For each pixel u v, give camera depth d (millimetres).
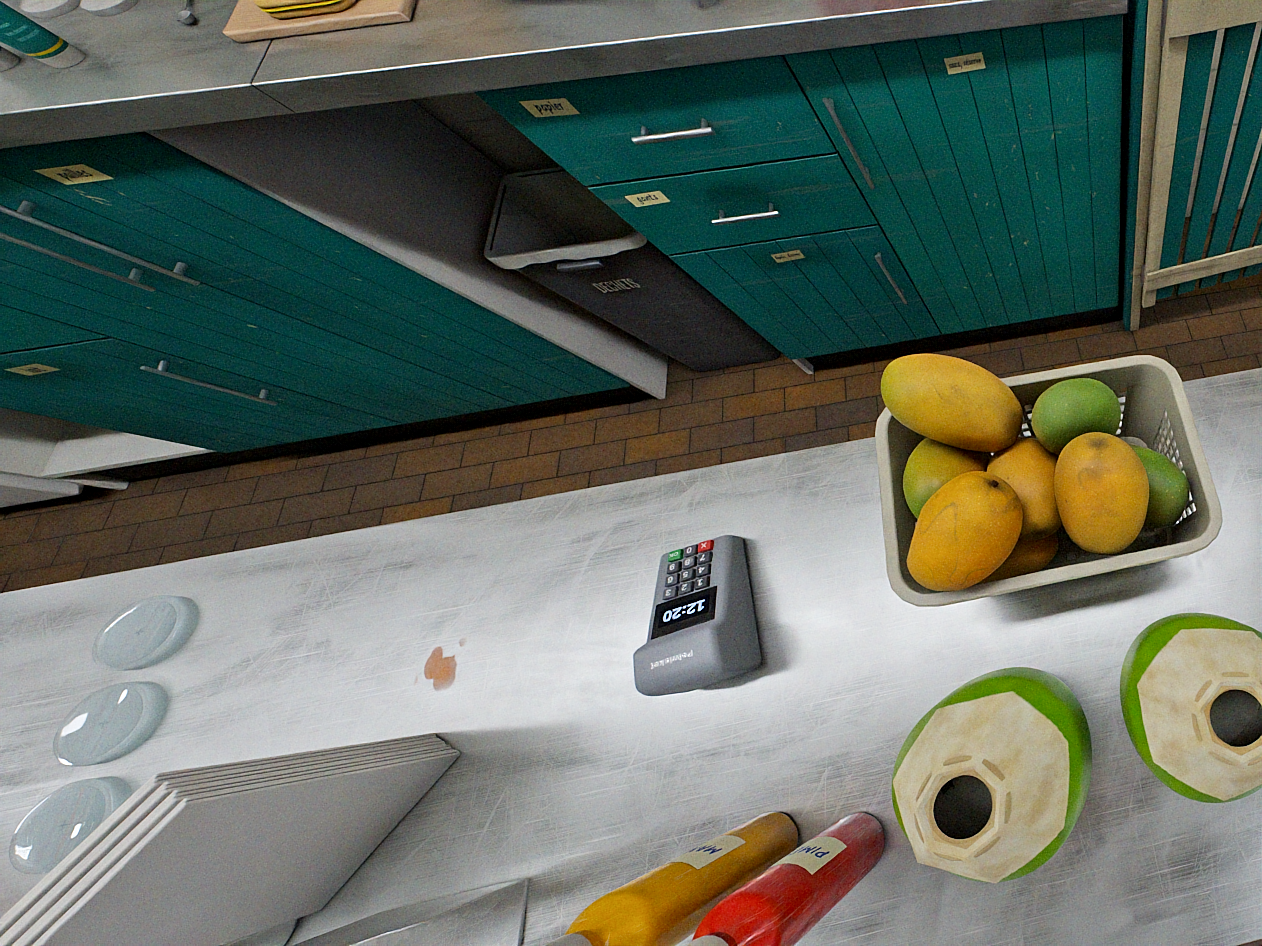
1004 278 1331
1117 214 1205
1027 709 291
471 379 1284
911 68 828
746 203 989
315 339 1081
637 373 1461
